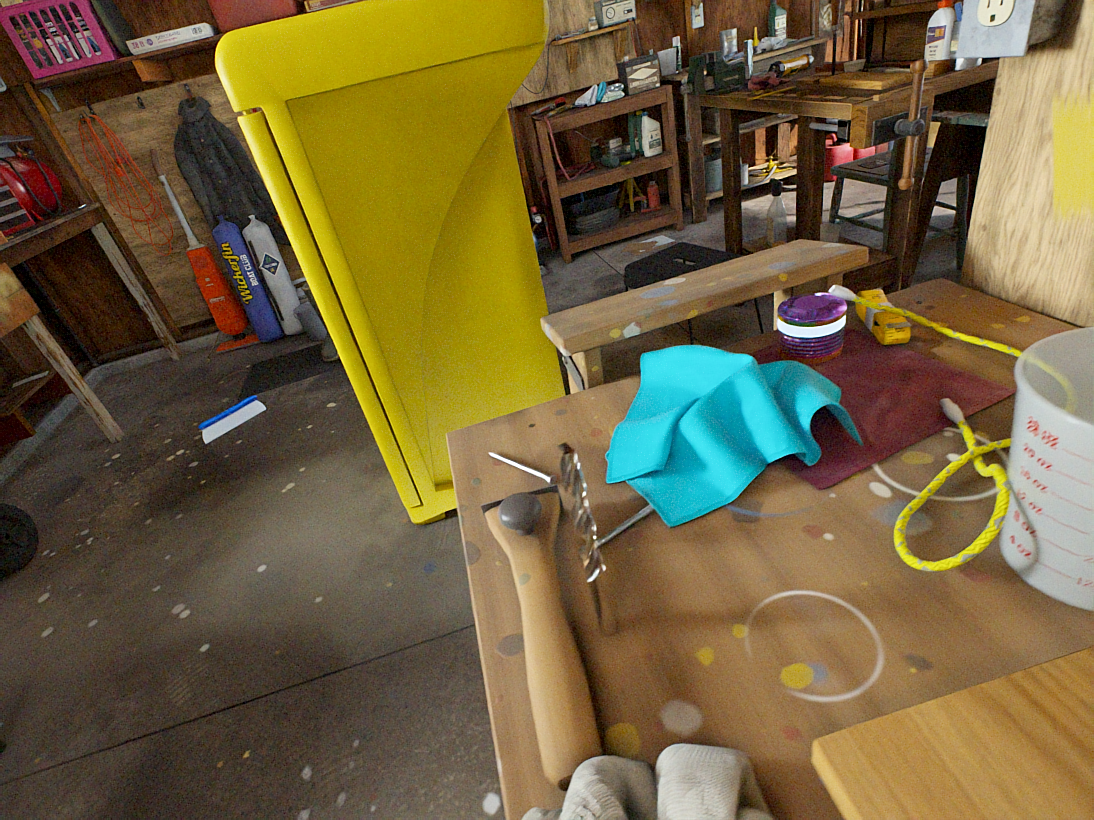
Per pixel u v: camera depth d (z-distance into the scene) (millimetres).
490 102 1326
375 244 1417
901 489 427
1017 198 568
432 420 1708
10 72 2987
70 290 3612
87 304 3670
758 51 3403
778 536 416
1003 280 608
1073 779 216
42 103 3084
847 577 376
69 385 2696
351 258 1419
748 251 2476
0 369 3148
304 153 1277
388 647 1489
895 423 484
